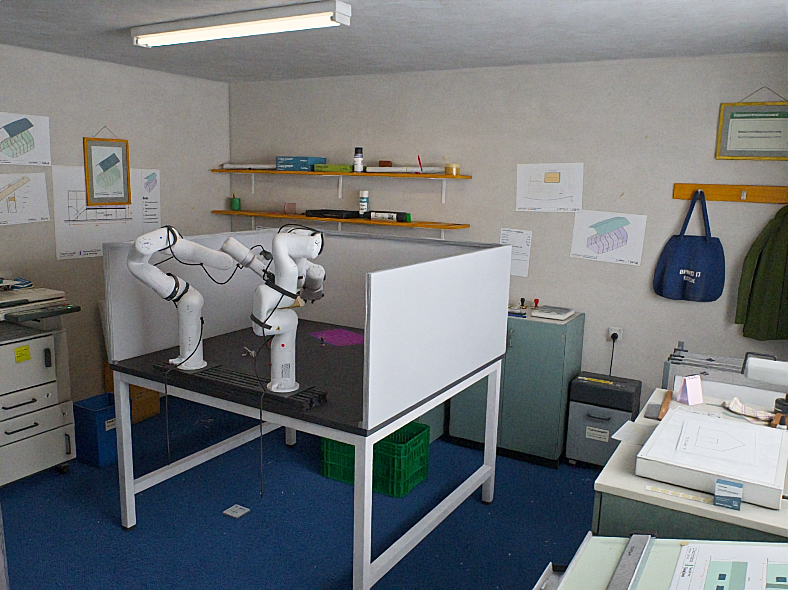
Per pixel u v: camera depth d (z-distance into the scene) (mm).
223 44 3686
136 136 4652
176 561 2962
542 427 3952
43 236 4146
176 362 2841
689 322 3851
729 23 2873
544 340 3869
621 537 1734
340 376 2957
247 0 2719
